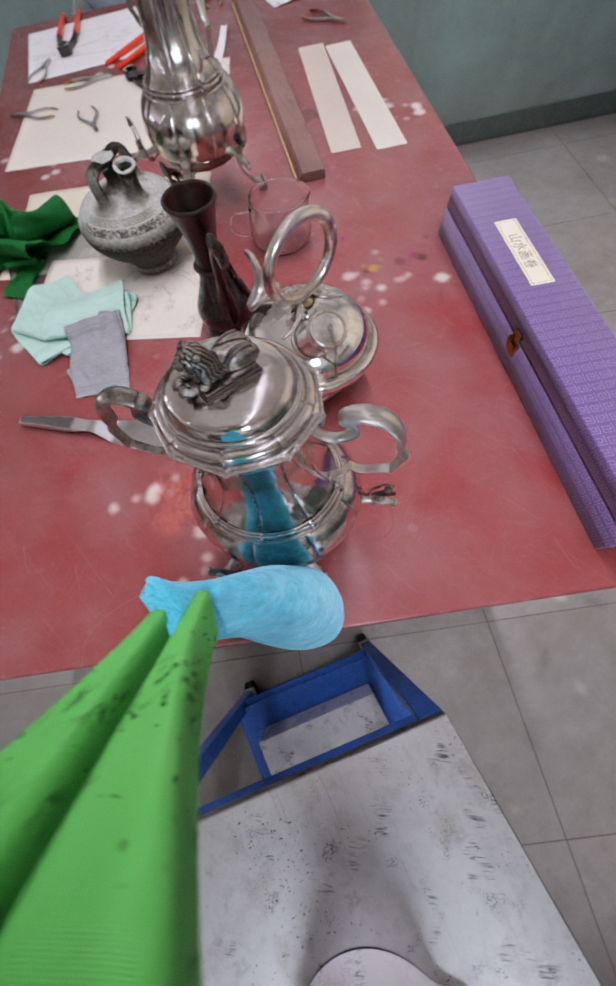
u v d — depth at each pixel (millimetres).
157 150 594
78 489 515
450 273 582
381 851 356
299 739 788
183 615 89
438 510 453
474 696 1052
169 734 55
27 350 606
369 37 855
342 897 347
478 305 543
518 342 473
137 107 851
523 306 456
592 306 446
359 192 671
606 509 391
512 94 1731
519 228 501
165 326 605
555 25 1529
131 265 662
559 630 1088
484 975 320
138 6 461
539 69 1658
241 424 159
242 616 132
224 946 343
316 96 791
